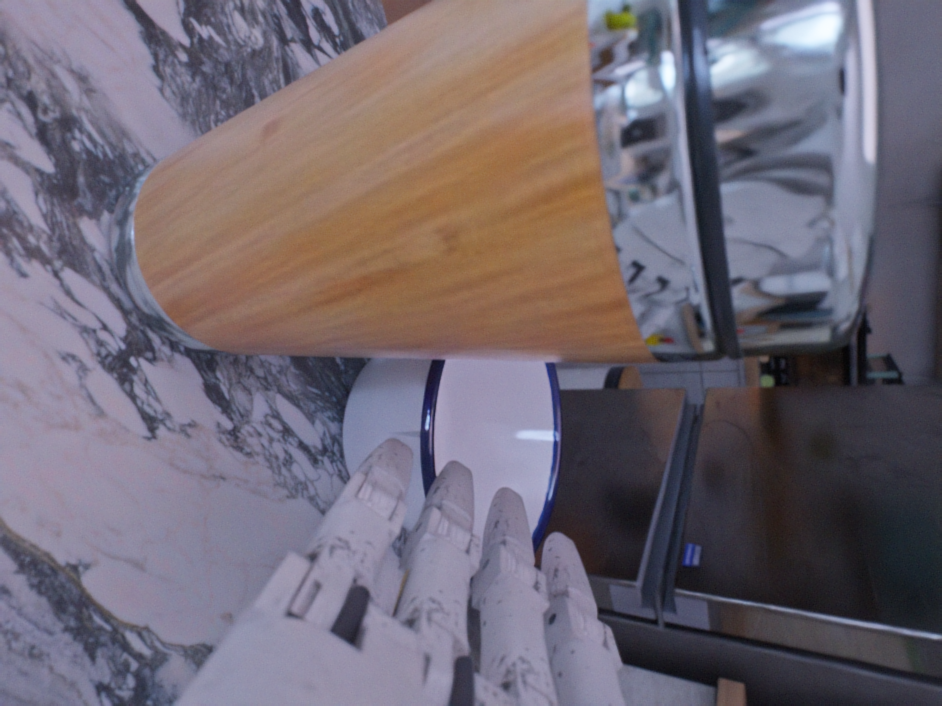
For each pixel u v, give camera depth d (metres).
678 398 1.098
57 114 0.138
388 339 0.113
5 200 0.127
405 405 0.184
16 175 0.129
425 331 0.104
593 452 0.973
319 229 0.098
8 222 0.127
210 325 0.138
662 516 0.820
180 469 0.161
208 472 0.169
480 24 0.077
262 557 0.184
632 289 0.076
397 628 0.076
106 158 0.148
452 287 0.090
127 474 0.148
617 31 0.064
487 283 0.086
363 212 0.091
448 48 0.080
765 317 0.074
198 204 0.119
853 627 0.543
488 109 0.075
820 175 0.058
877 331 2.029
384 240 0.091
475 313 0.093
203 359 0.169
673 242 0.069
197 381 0.167
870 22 0.054
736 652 0.622
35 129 0.133
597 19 0.066
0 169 0.127
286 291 0.112
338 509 0.100
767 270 0.067
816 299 0.069
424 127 0.081
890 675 0.548
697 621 0.633
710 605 0.615
